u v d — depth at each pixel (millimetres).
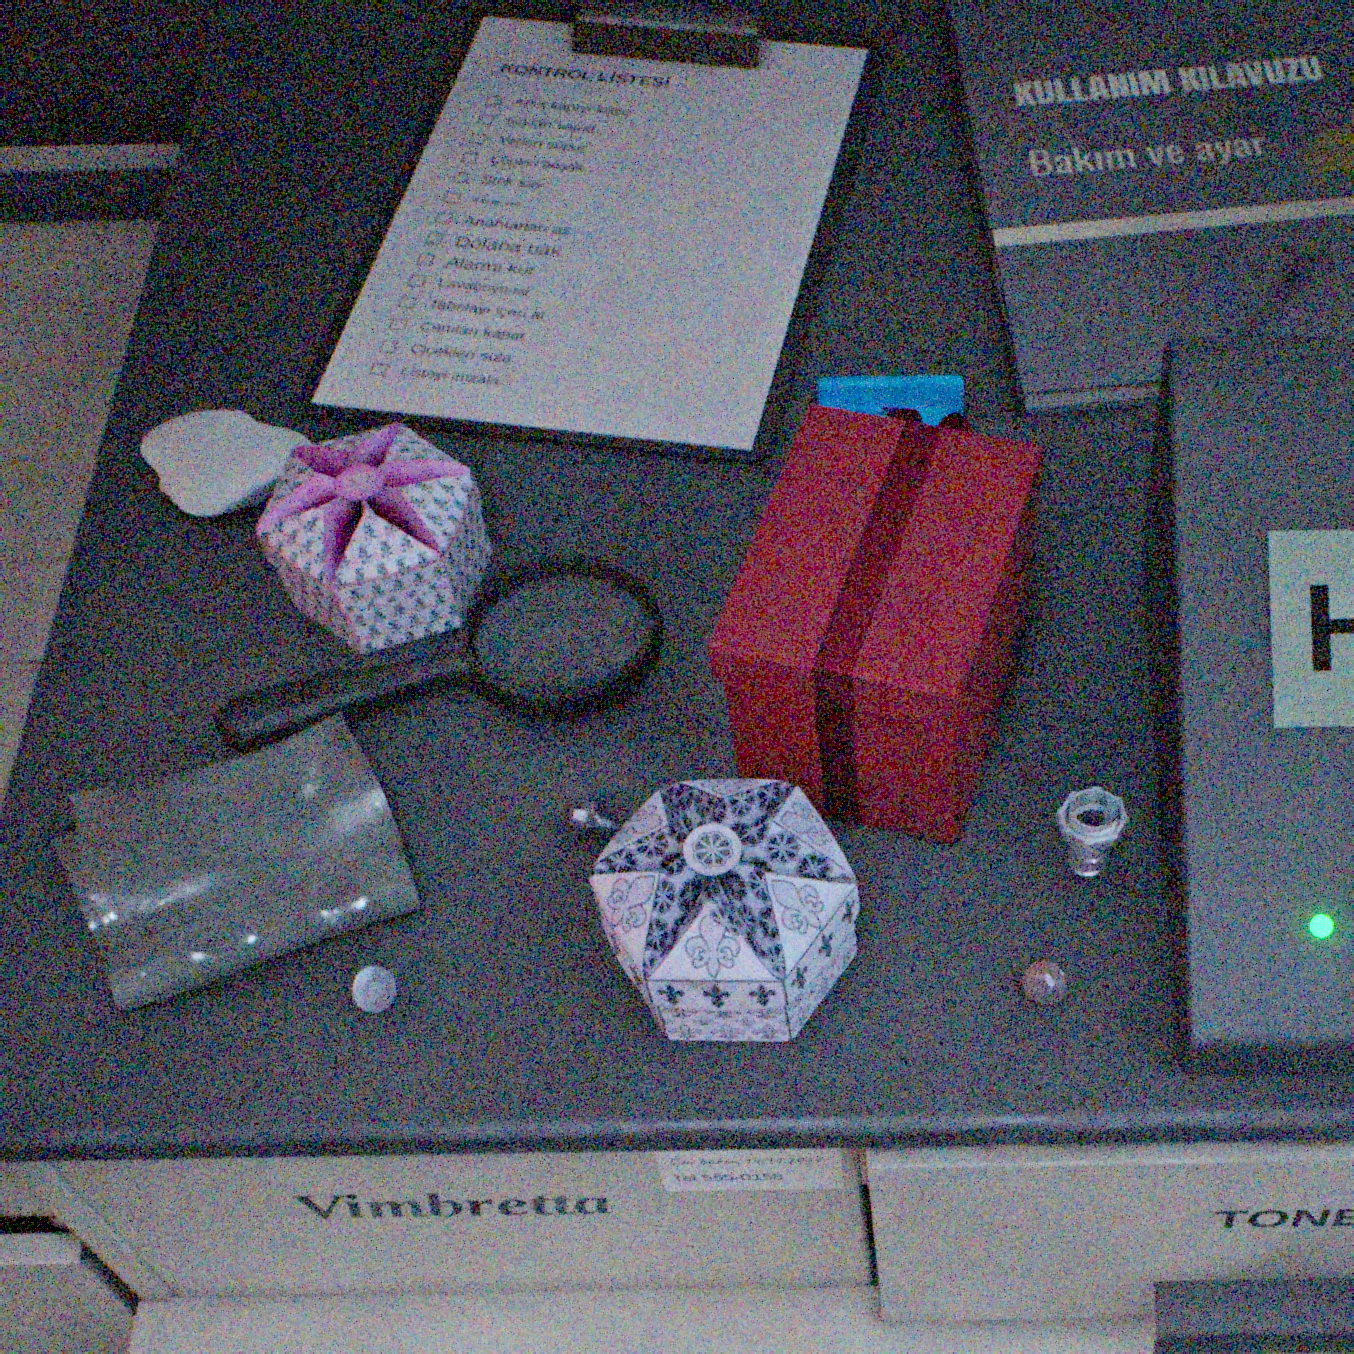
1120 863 751
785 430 866
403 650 809
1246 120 941
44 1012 727
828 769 732
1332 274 887
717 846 670
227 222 939
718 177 942
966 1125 700
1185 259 894
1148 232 903
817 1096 704
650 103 970
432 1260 850
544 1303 879
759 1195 793
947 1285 826
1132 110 946
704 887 672
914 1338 868
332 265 923
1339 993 684
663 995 682
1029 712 787
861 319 899
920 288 908
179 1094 710
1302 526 699
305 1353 870
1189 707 694
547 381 877
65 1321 910
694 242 920
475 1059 714
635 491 850
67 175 1028
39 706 798
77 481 956
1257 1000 684
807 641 682
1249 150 930
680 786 705
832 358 887
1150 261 894
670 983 676
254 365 892
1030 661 800
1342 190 915
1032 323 875
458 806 770
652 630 794
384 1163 763
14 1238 855
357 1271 860
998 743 780
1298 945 686
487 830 764
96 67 1174
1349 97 947
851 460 724
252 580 829
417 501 777
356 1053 717
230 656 809
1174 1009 719
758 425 862
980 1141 708
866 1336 869
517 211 933
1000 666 762
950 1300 841
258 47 1004
